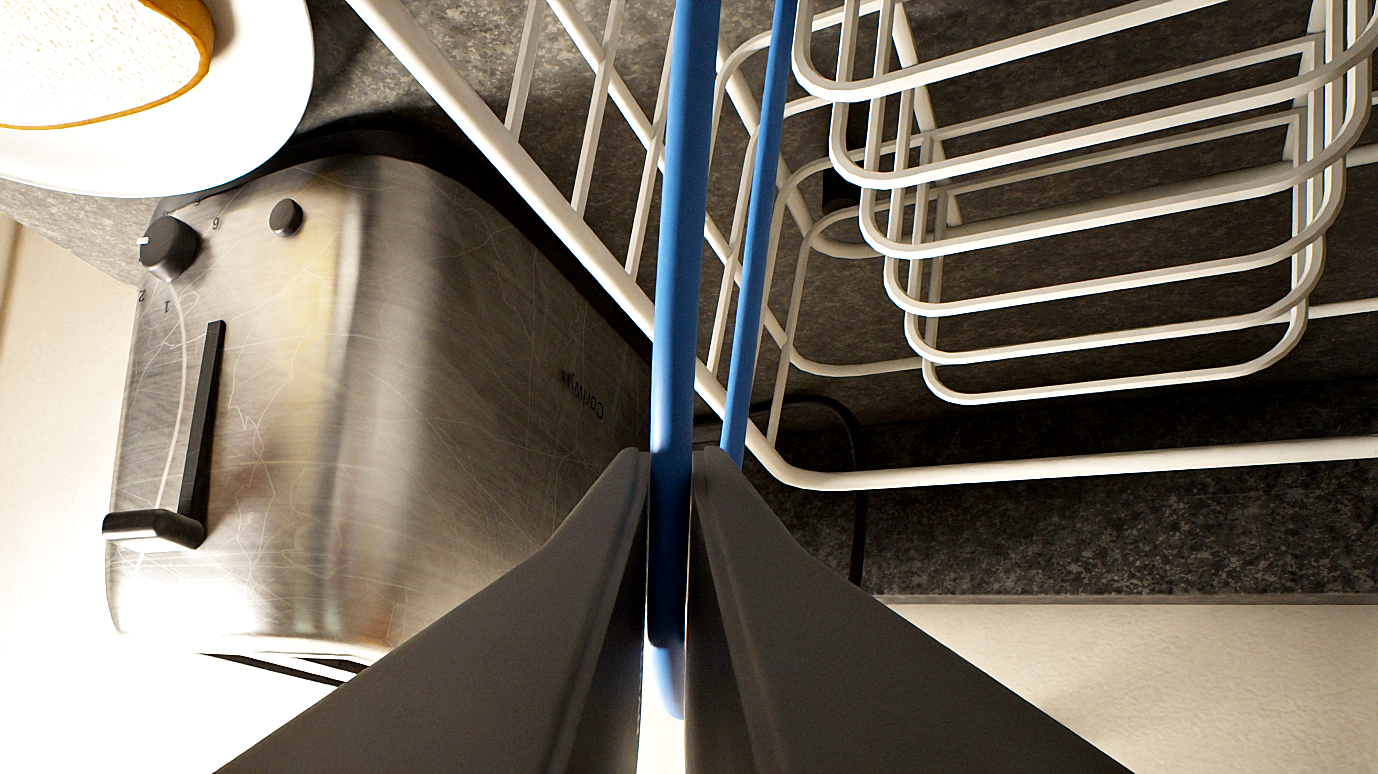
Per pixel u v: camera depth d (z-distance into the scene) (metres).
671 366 0.086
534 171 0.205
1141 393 0.487
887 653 0.057
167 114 0.359
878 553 0.550
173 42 0.308
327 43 0.327
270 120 0.342
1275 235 0.359
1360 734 0.440
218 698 0.865
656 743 0.627
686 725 0.094
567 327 0.422
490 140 0.194
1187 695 0.477
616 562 0.074
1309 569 0.444
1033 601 0.512
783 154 0.351
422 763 0.052
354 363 0.346
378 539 0.345
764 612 0.063
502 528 0.390
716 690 0.068
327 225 0.355
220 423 0.369
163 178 0.384
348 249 0.351
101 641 0.975
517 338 0.391
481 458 0.376
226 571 0.360
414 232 0.353
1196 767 0.471
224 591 0.361
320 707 0.058
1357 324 0.406
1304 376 0.451
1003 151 0.196
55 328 1.126
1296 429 0.455
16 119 0.357
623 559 0.075
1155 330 0.252
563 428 0.424
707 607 0.074
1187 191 0.307
